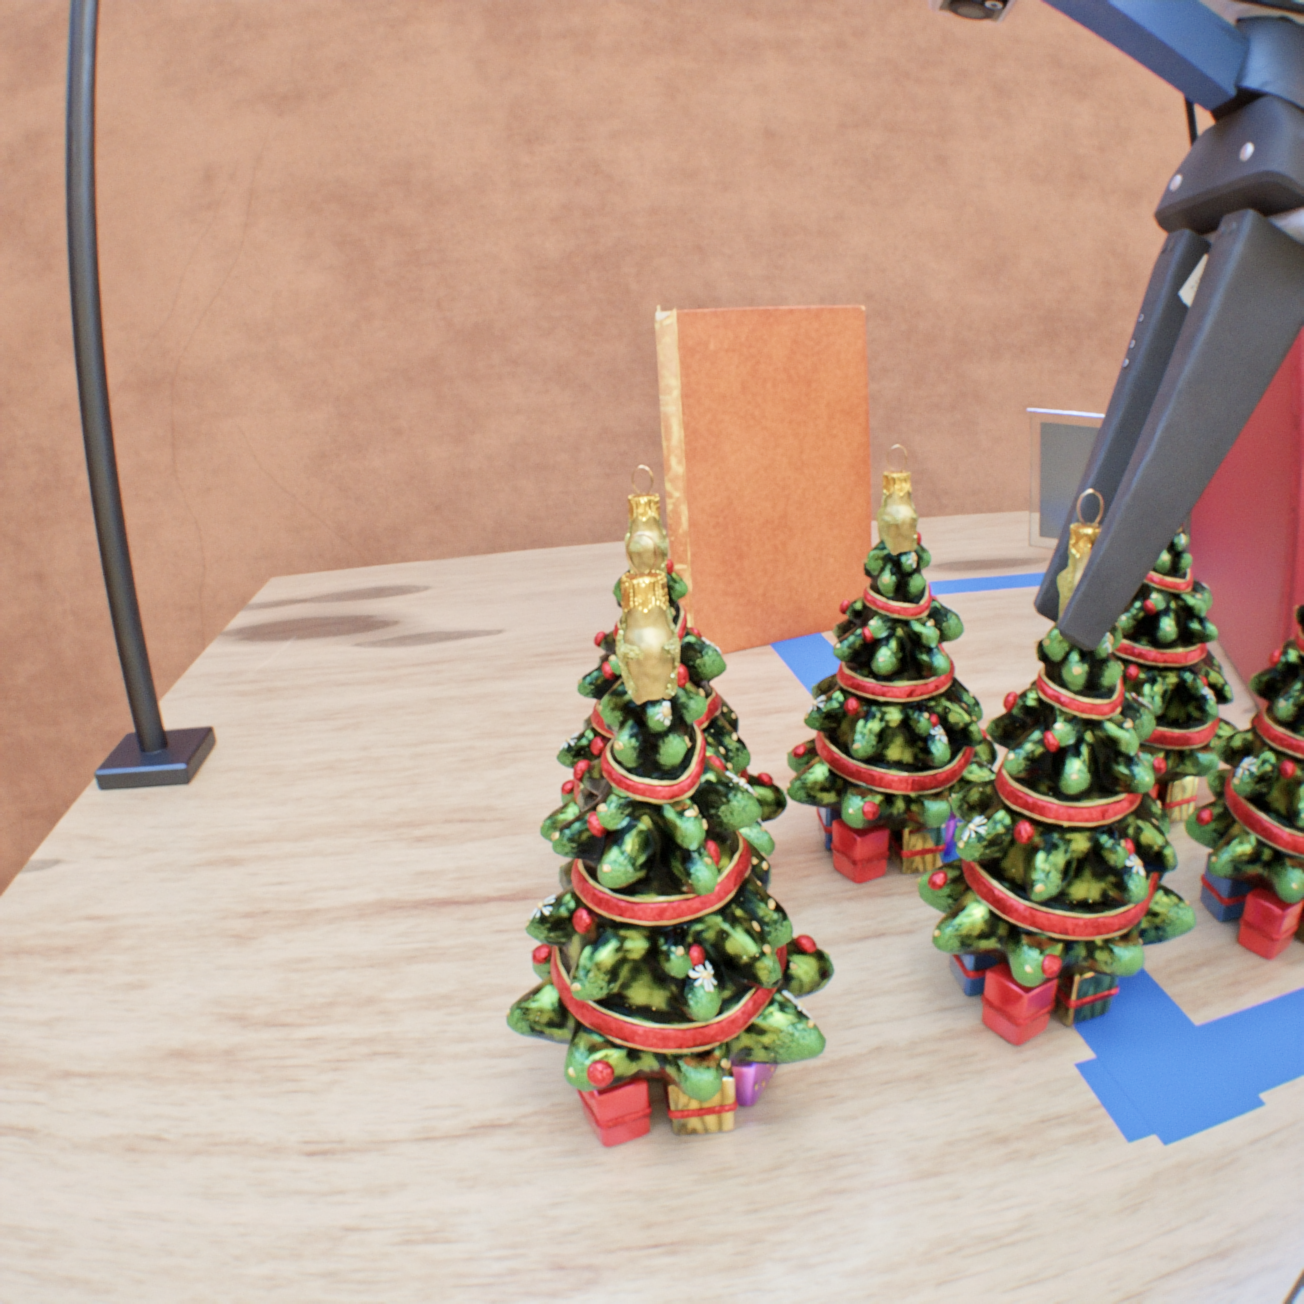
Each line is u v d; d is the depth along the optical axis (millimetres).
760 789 378
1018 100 1136
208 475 1139
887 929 356
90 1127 255
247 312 1090
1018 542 925
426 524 1197
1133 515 245
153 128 1000
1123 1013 290
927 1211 225
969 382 1240
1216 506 611
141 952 353
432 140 1064
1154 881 278
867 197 1154
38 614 1149
